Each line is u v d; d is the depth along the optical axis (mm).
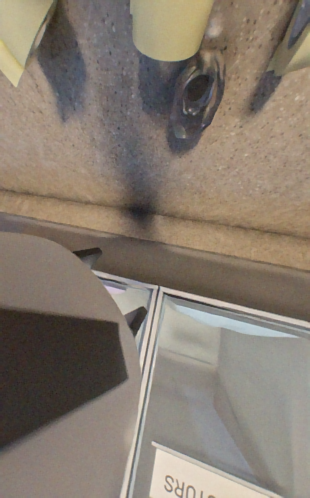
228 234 305
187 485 94
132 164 210
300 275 286
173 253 327
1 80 145
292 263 276
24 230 389
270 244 290
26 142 217
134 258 334
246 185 198
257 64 99
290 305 275
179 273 313
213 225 314
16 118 182
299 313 270
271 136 137
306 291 278
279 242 289
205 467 95
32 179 318
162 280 313
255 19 84
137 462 100
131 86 126
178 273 314
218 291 295
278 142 140
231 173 186
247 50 94
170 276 314
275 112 120
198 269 311
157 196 270
